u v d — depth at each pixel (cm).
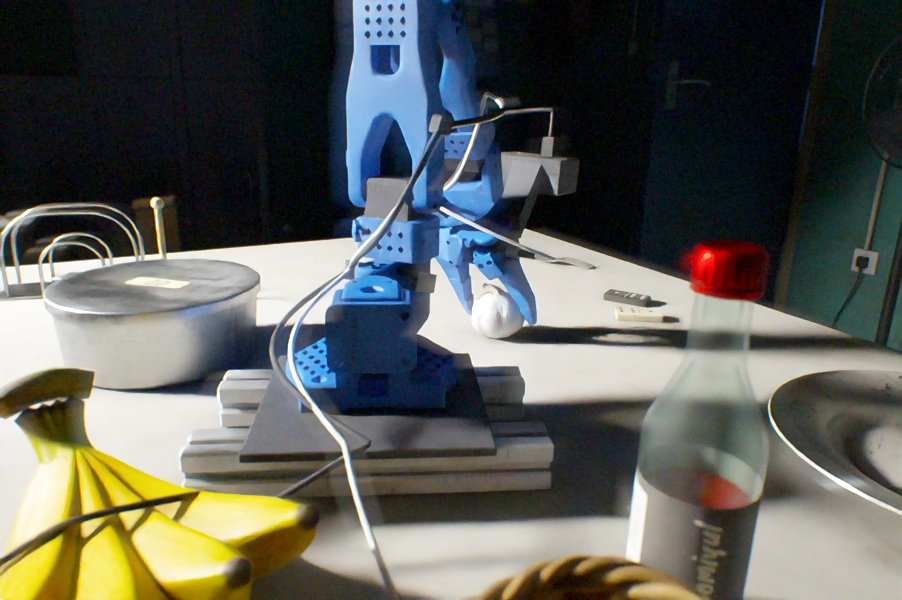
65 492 30.1
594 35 347.4
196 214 275.0
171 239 272.9
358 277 43.0
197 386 51.0
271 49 311.9
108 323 47.5
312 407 35.5
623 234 346.2
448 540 34.3
